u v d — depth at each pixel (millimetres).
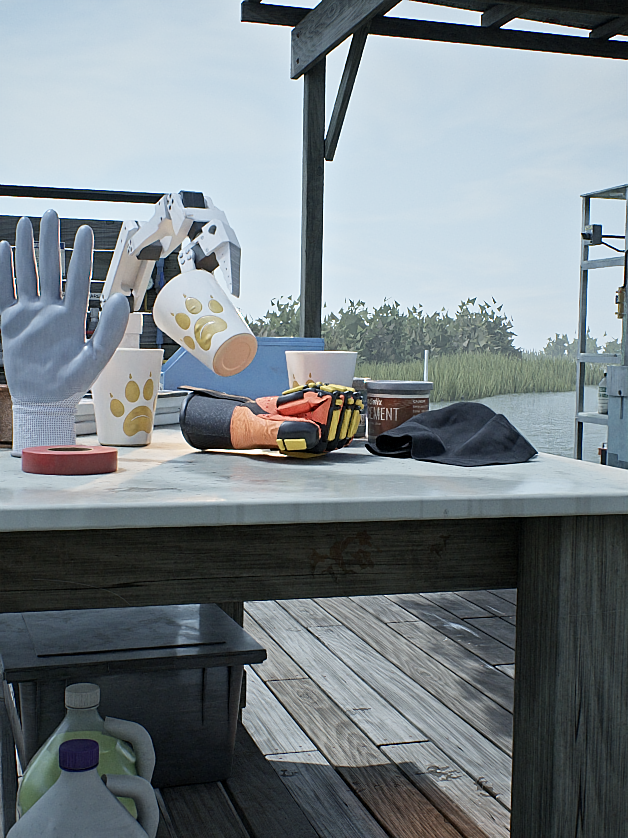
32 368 1135
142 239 1449
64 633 1886
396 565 1043
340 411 1168
